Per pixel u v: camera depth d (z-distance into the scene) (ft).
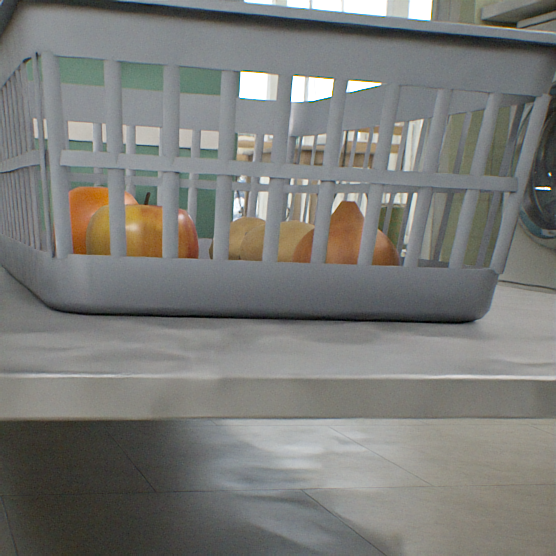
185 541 2.918
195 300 1.919
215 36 1.812
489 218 2.178
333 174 1.927
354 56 1.883
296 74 1.865
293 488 3.536
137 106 3.218
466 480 3.770
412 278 2.018
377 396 1.359
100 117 3.188
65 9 1.743
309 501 3.387
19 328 1.657
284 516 3.206
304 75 1.869
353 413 1.353
